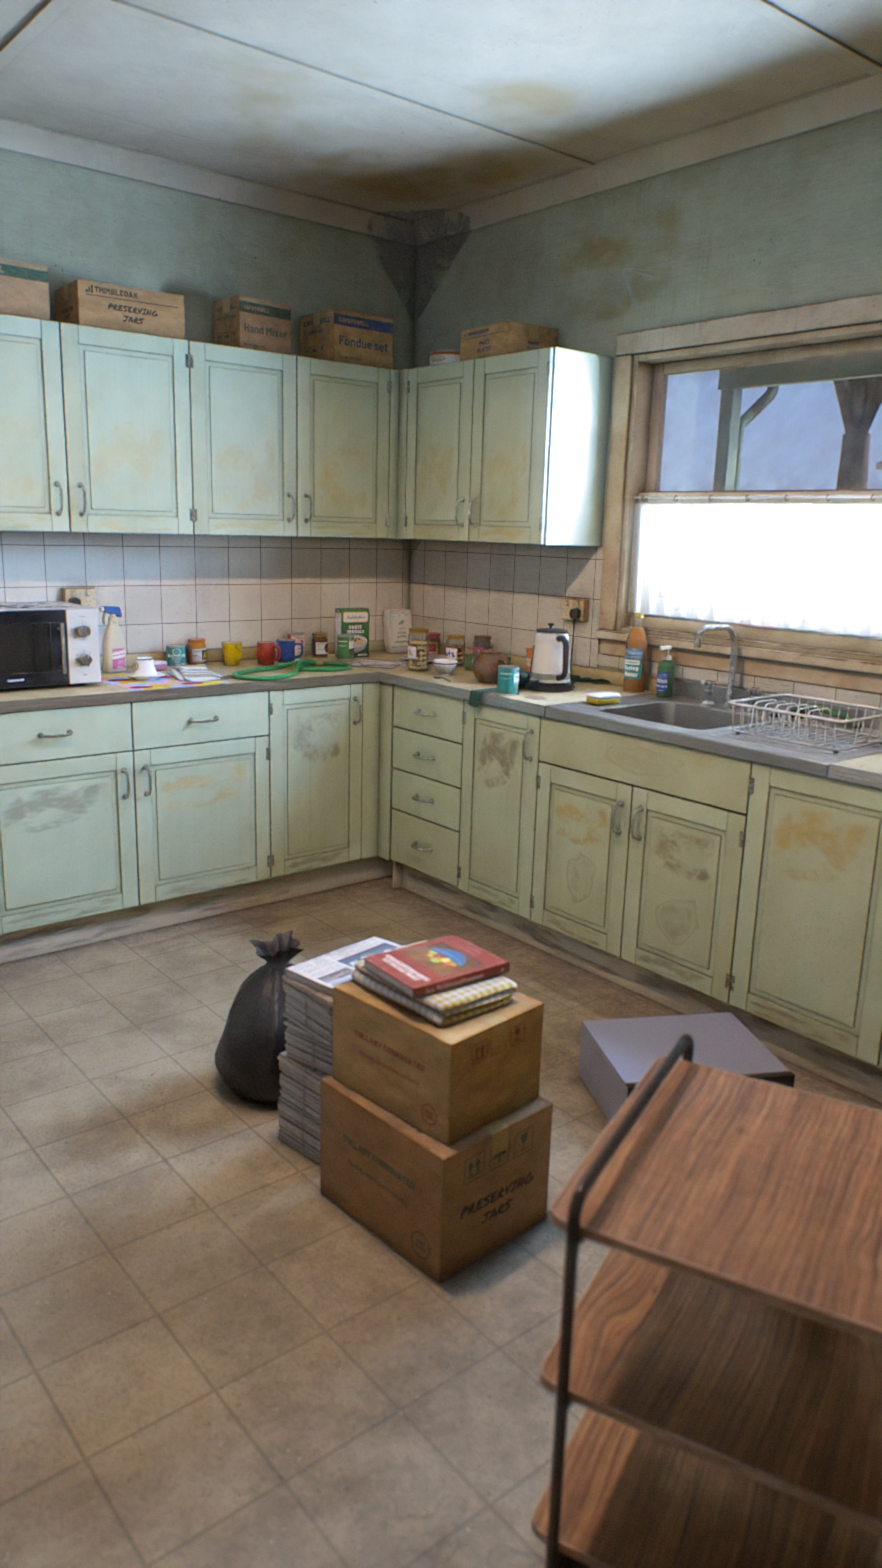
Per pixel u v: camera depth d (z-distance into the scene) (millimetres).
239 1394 1838
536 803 3670
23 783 3454
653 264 3726
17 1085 2814
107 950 3709
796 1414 1401
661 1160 1519
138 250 3930
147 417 3751
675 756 3170
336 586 4763
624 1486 1578
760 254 3403
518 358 3846
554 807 3600
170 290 4035
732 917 3083
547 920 3696
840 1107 1674
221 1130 2633
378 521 4456
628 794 3333
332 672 4209
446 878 4110
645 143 3573
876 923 2733
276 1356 1924
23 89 3267
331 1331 1987
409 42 2876
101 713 3567
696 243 3581
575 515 3950
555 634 3827
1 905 3488
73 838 3594
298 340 4412
